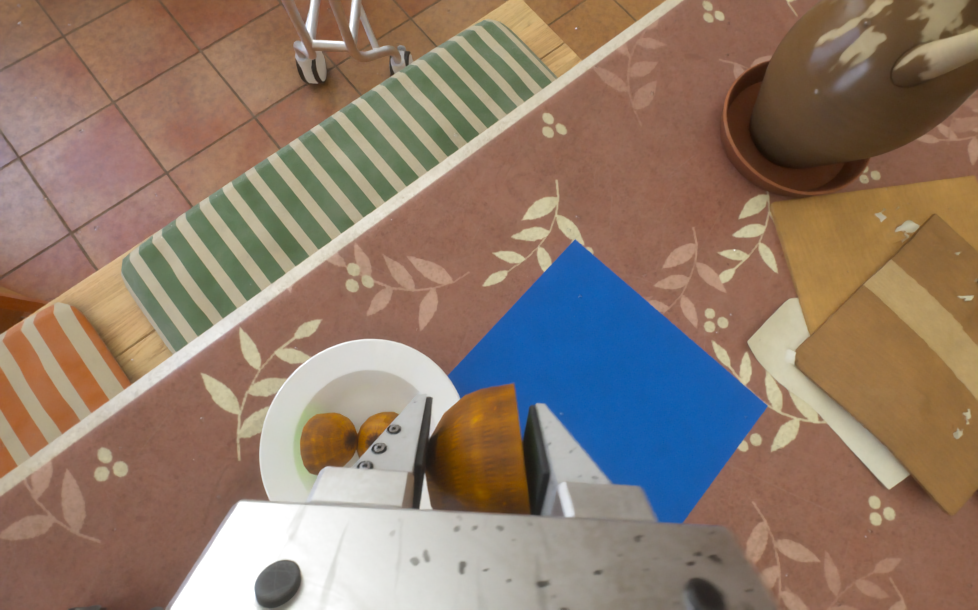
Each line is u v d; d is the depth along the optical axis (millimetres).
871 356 439
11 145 1252
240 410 412
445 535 69
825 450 433
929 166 511
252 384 417
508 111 789
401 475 90
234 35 1366
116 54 1331
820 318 458
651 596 64
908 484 429
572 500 90
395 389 403
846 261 474
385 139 764
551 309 450
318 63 1268
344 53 1371
